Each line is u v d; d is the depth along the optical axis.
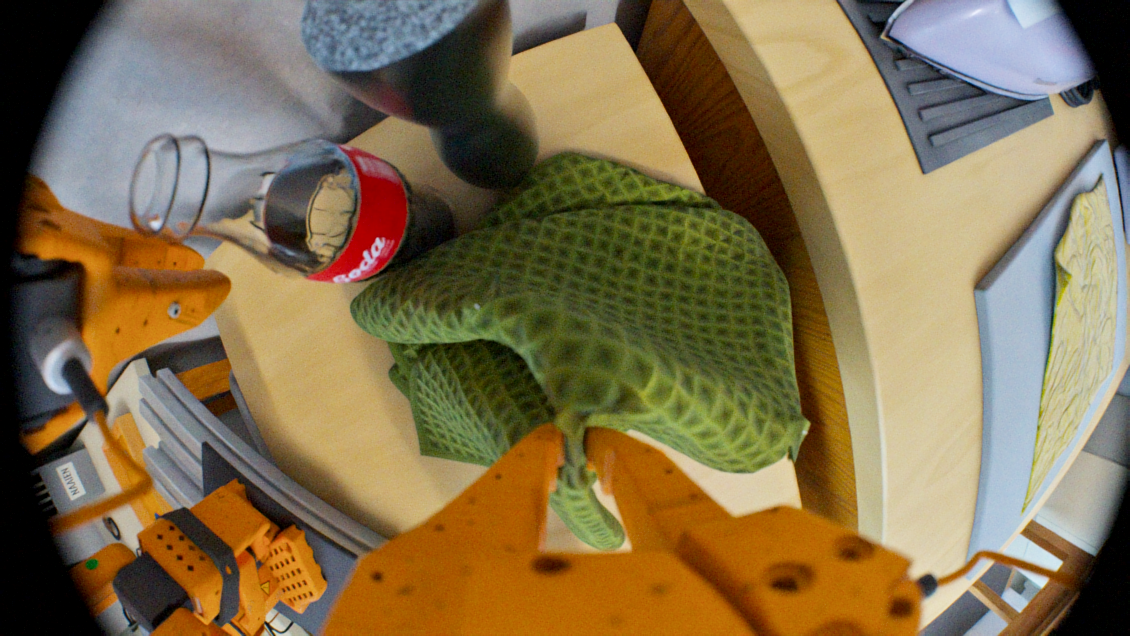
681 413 0.103
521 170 0.180
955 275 0.148
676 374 0.105
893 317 0.150
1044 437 0.152
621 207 0.199
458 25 0.061
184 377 0.385
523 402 0.137
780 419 0.118
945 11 0.084
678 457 0.233
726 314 0.174
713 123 0.248
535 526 0.069
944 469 0.163
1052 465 0.158
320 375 0.222
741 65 0.152
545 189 0.196
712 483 0.236
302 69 0.157
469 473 0.232
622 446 0.088
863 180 0.142
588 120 0.208
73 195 0.080
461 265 0.166
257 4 0.092
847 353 0.173
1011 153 0.139
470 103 0.095
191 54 0.087
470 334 0.122
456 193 0.212
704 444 0.114
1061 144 0.136
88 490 0.260
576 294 0.170
